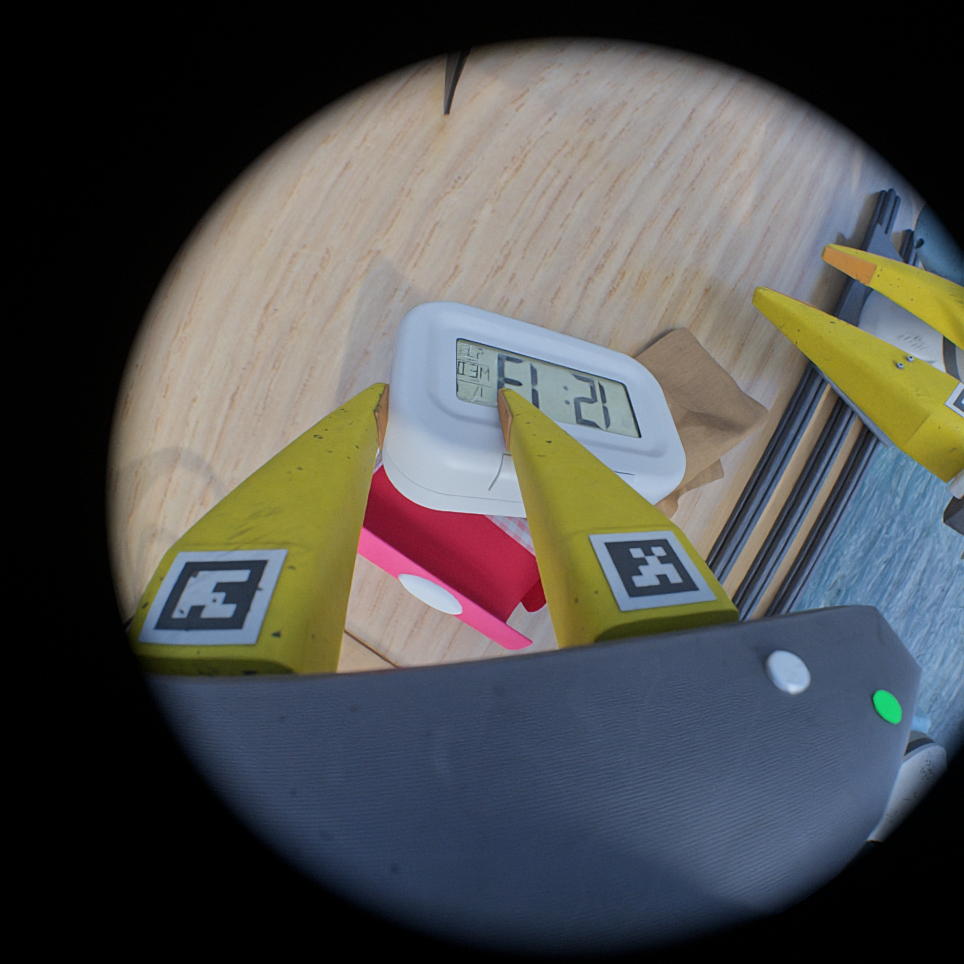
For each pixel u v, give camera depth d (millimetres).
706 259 329
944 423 127
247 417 244
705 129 297
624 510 86
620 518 83
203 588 52
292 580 58
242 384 238
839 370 160
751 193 327
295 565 60
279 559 60
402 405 133
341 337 253
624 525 81
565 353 195
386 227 244
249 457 251
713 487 396
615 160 281
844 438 420
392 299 258
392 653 324
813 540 463
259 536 63
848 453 459
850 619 60
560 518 83
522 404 141
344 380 261
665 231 310
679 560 75
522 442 116
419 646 330
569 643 73
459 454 135
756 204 332
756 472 405
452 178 249
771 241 347
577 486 93
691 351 315
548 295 293
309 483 79
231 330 227
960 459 128
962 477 122
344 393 263
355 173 227
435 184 246
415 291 261
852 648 54
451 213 255
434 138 237
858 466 444
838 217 367
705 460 285
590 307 306
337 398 262
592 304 306
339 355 255
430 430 132
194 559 56
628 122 276
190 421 231
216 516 66
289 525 67
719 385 316
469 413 149
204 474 242
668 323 333
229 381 235
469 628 342
